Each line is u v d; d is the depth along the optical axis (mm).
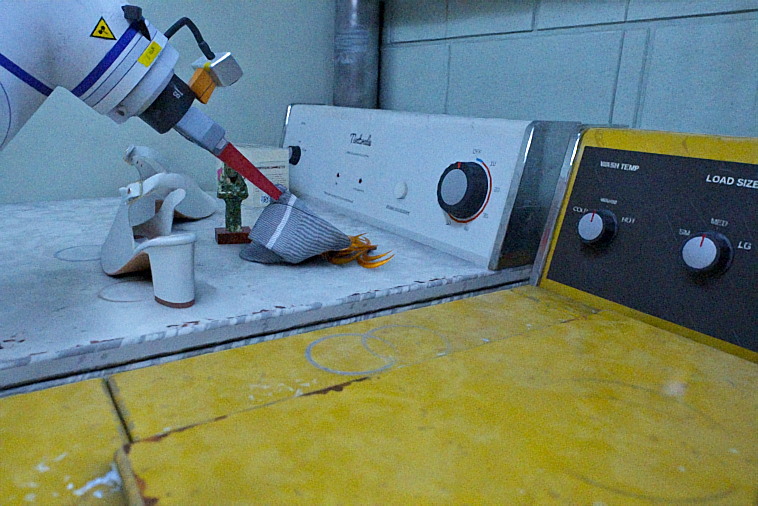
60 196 1073
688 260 495
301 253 662
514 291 625
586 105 843
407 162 860
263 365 432
